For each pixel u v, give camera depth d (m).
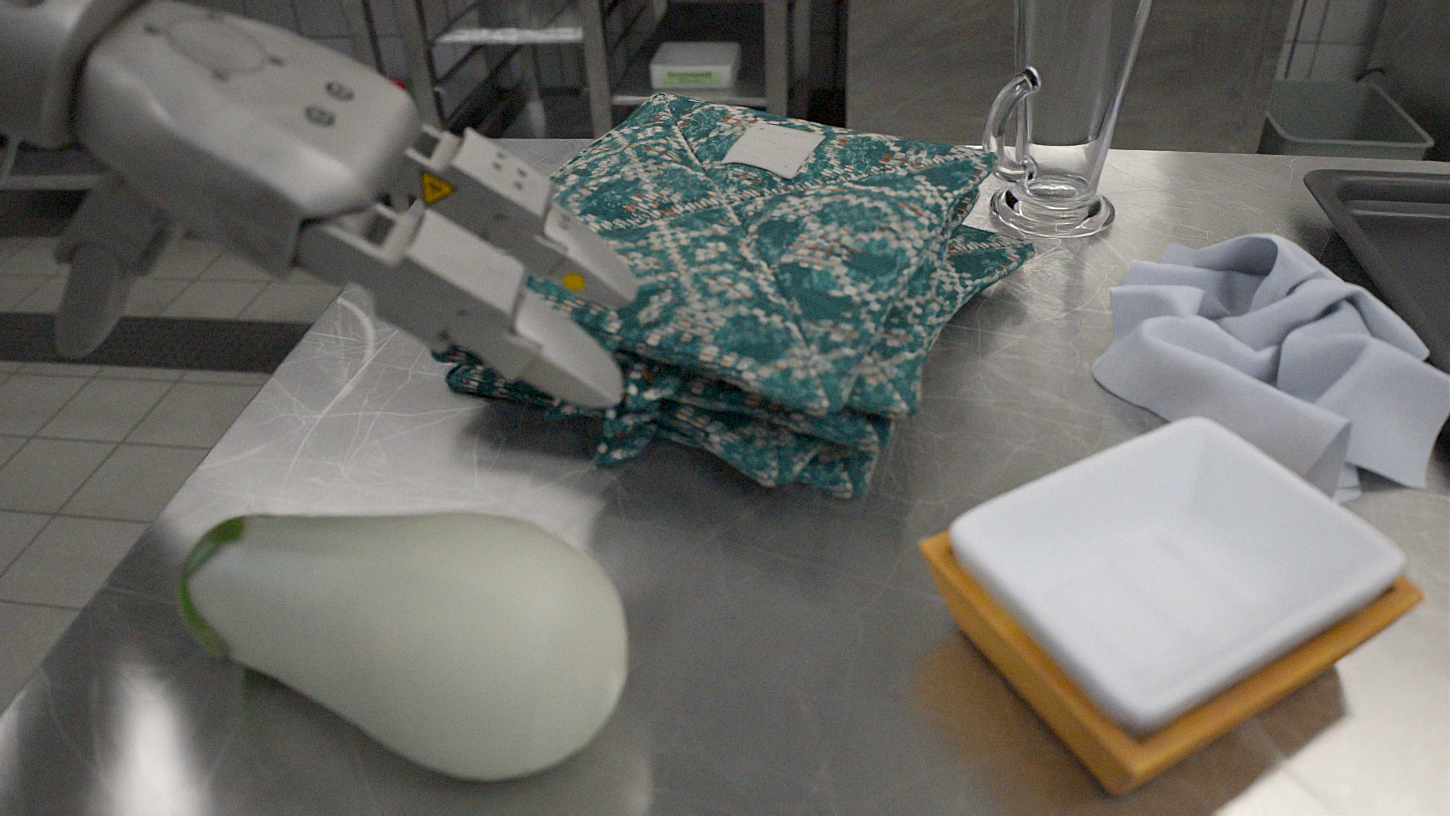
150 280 2.420
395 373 0.488
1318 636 0.296
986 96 1.935
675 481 0.418
